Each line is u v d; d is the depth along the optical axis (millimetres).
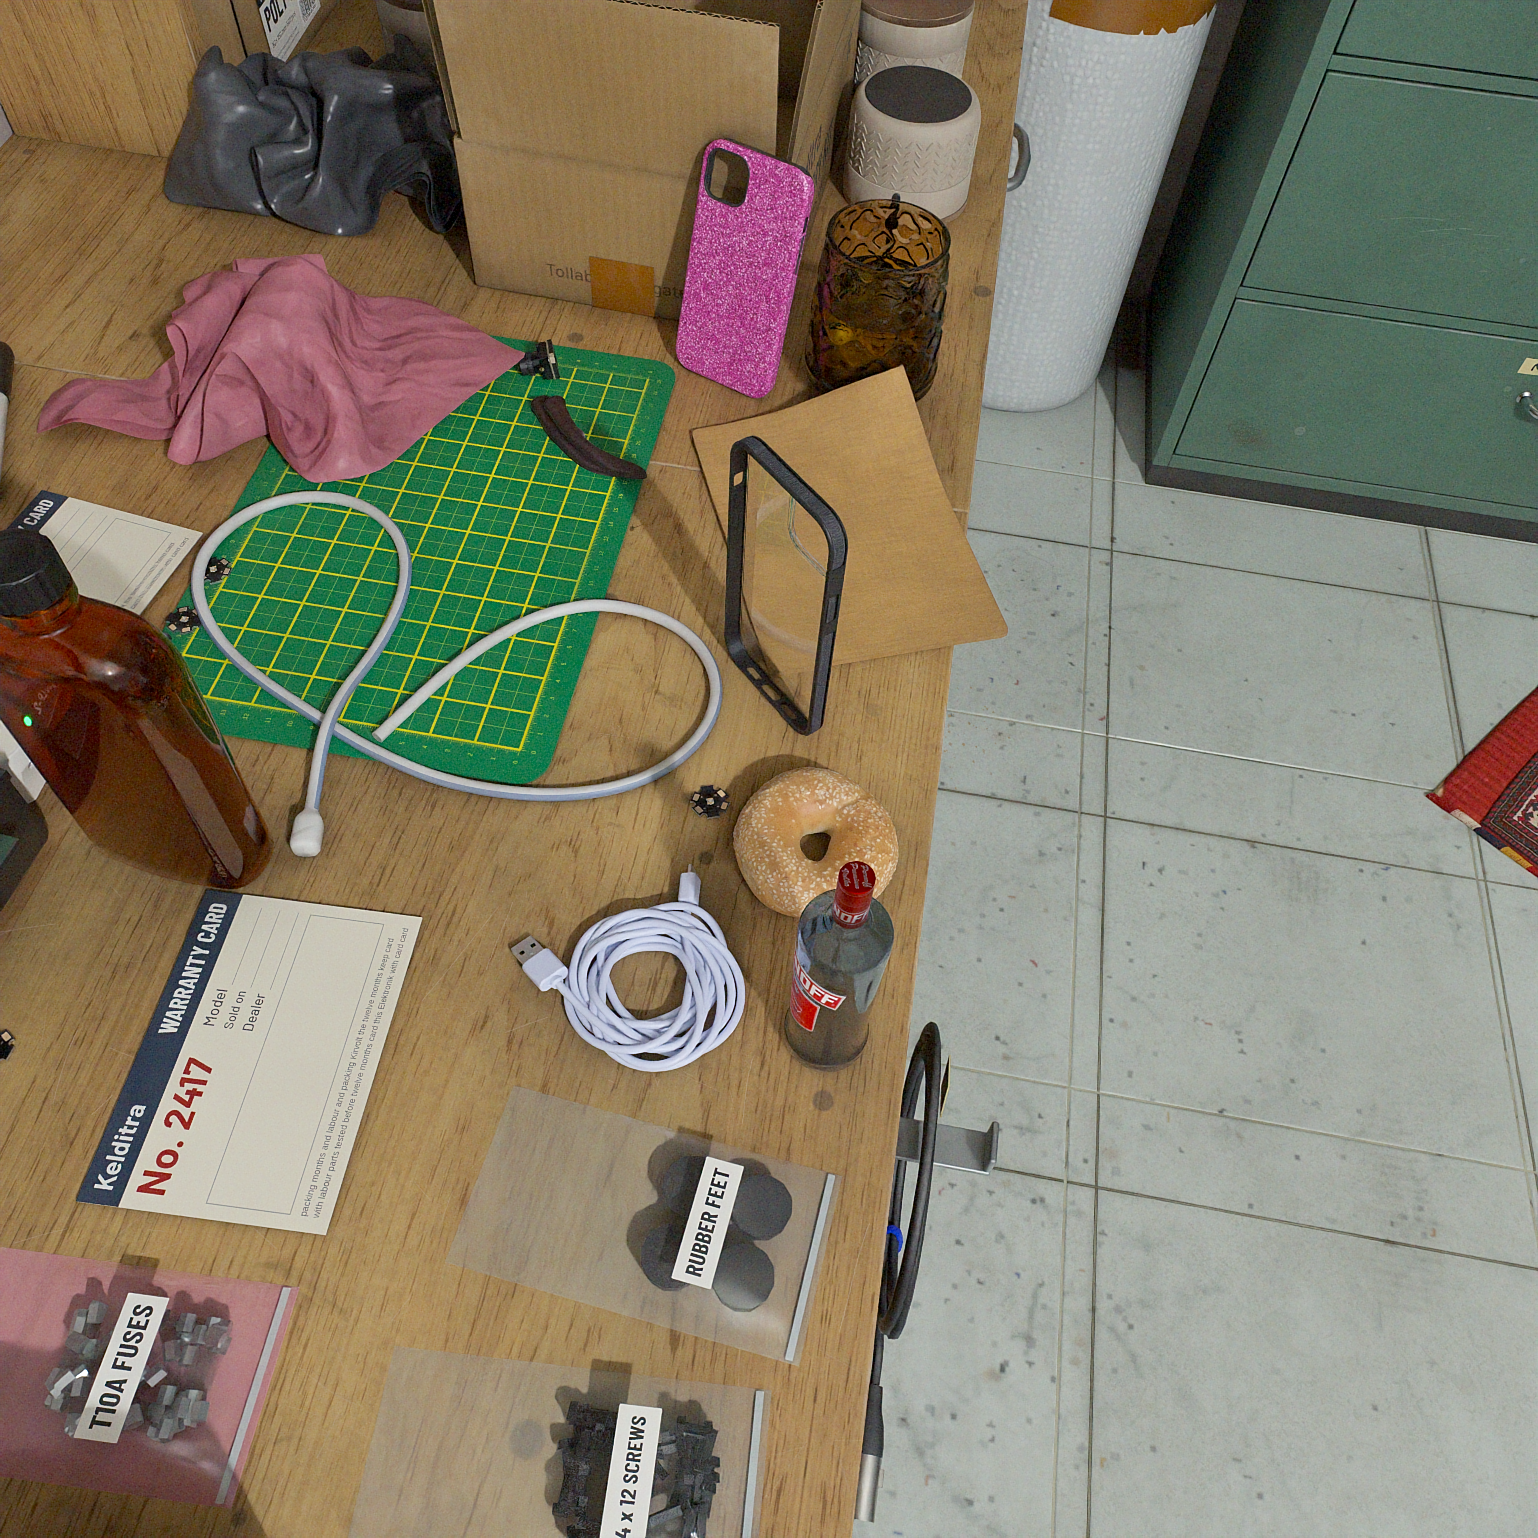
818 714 704
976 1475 1286
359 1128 590
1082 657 1896
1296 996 1601
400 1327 543
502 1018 623
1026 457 2136
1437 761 1819
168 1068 599
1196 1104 1515
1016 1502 1274
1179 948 1631
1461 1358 1370
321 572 776
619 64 779
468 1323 545
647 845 682
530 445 847
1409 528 2083
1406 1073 1550
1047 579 1982
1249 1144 1491
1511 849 1727
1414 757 1821
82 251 945
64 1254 553
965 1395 1326
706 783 706
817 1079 614
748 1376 539
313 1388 529
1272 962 1626
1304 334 1833
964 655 1888
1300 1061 1552
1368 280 1752
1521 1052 1573
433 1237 564
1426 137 1591
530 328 920
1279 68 1672
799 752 721
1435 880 1706
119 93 979
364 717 717
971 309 956
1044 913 1650
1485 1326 1390
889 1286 763
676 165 833
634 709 733
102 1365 510
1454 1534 1277
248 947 635
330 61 932
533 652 749
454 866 670
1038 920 1644
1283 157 1639
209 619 741
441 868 668
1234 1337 1371
